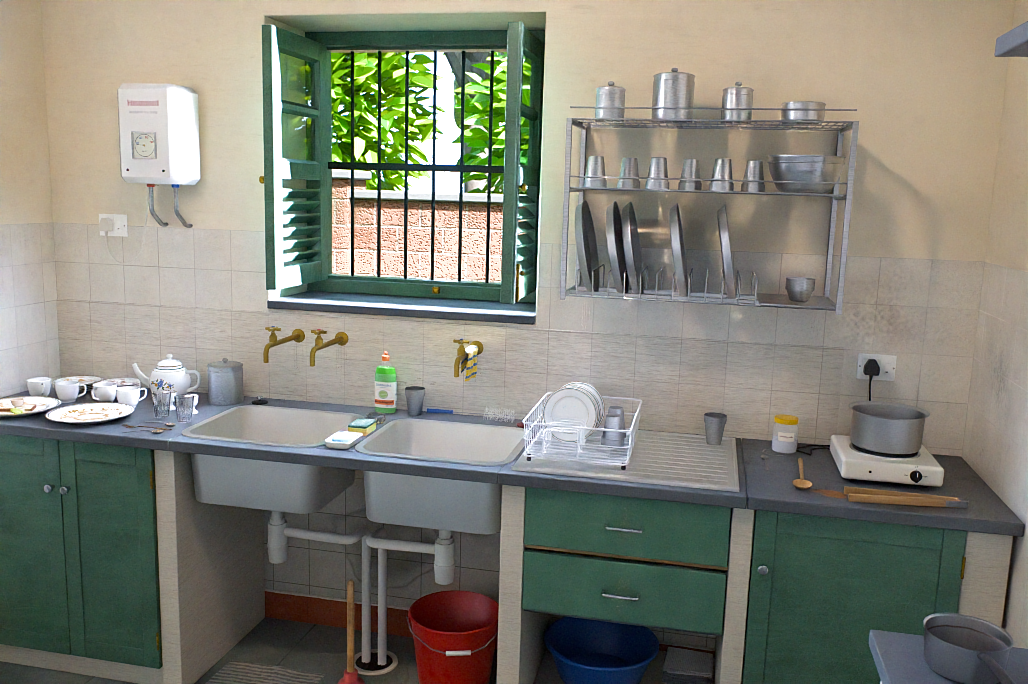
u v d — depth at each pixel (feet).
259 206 10.732
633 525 8.314
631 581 8.404
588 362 10.129
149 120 10.187
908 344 9.382
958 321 9.241
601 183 9.023
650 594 8.383
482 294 11.390
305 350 10.869
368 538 9.819
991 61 8.803
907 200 9.166
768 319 9.651
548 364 10.235
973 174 8.995
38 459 9.663
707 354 9.825
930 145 9.039
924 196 9.125
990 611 7.766
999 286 8.584
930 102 8.977
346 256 26.364
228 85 10.576
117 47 10.809
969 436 9.223
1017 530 7.504
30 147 10.930
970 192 9.027
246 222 10.802
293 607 11.456
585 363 10.139
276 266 10.369
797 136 9.298
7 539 9.921
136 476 9.426
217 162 10.761
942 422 9.430
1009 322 8.232
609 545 8.395
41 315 11.293
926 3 8.847
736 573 8.203
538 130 10.684
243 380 11.116
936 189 9.090
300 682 10.069
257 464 9.249
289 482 9.211
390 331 10.590
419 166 11.550
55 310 11.529
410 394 10.335
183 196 10.929
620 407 9.392
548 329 10.185
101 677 10.066
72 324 11.525
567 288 10.075
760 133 9.372
